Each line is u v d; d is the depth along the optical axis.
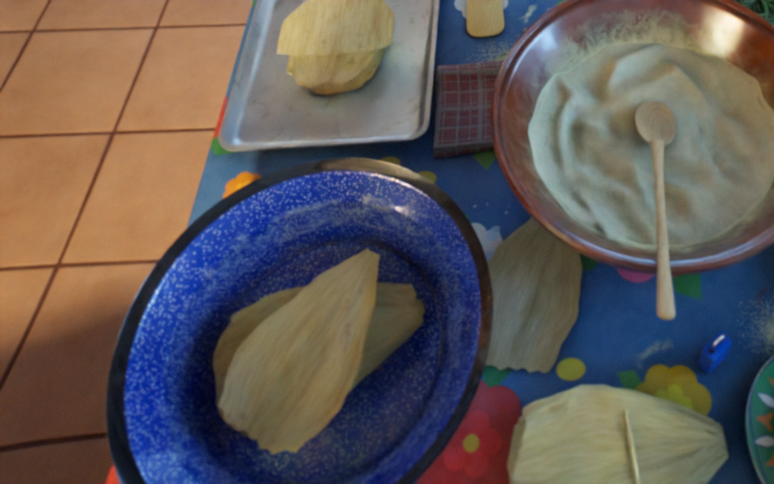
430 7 1.238
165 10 2.261
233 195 0.919
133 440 0.763
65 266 1.776
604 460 0.807
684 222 0.936
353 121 1.105
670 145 0.997
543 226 0.865
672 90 1.057
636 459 0.803
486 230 0.996
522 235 0.985
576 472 0.801
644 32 1.105
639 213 0.941
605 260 0.835
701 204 0.946
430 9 1.234
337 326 0.861
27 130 2.008
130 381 0.798
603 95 1.060
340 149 1.078
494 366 0.892
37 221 1.846
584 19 1.082
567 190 0.961
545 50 1.053
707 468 0.809
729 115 1.038
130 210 1.858
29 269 1.773
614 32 1.100
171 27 2.222
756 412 0.840
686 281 0.949
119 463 0.746
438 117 1.098
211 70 2.118
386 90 1.138
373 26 1.161
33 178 1.919
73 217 1.850
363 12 1.184
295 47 1.138
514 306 0.931
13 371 1.638
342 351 0.843
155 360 0.831
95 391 1.605
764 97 1.031
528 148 0.979
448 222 0.901
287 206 0.944
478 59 1.173
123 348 0.812
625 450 0.812
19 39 2.201
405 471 0.738
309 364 0.837
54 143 1.982
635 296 0.939
